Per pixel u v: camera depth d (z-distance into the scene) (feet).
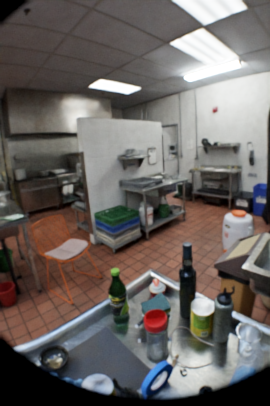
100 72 11.657
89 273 7.584
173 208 12.943
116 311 1.998
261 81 12.610
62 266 8.083
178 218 12.994
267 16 6.174
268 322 4.715
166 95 18.404
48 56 8.747
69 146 19.320
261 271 2.594
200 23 6.969
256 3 5.461
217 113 15.363
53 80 12.089
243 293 3.609
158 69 11.833
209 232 10.670
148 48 9.021
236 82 13.842
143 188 9.647
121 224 8.946
